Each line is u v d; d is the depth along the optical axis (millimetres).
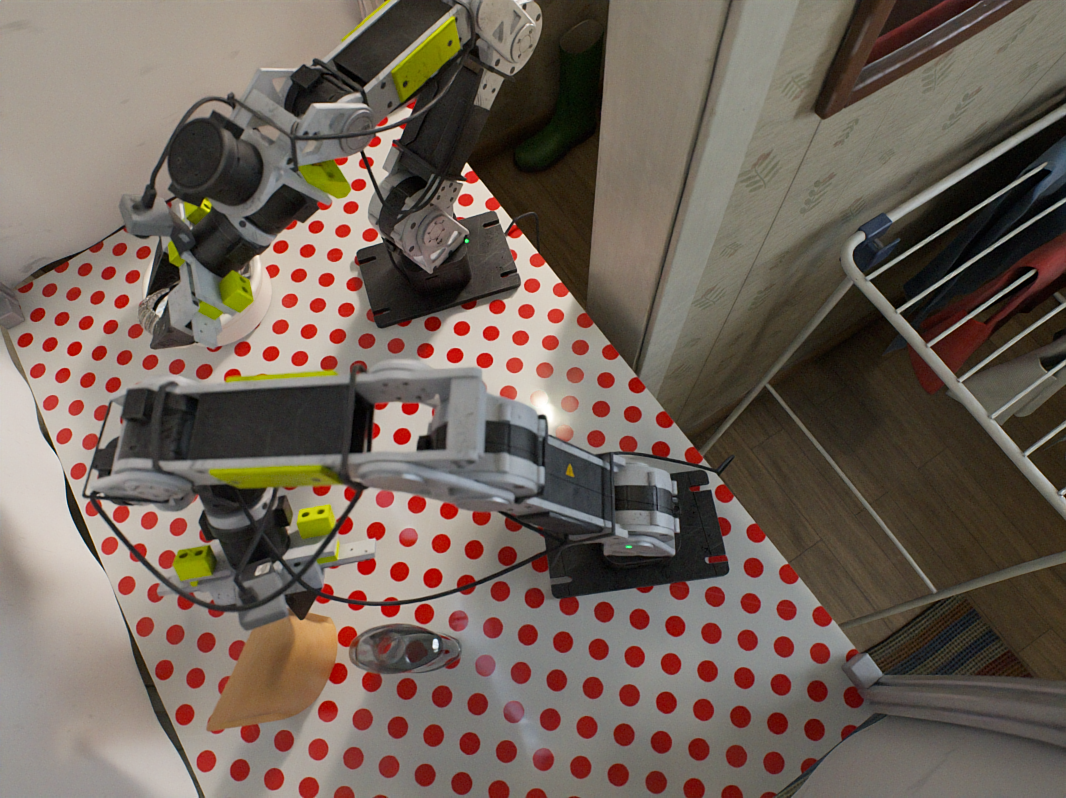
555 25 1872
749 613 802
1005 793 478
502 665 791
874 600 1647
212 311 633
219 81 935
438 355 934
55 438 909
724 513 845
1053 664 1581
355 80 665
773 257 990
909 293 1522
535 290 965
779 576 816
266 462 462
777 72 582
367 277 969
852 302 1593
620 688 778
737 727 759
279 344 948
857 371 1859
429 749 762
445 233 858
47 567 733
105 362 947
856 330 1870
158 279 700
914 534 1699
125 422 496
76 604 746
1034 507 1711
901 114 816
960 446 1775
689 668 783
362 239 1005
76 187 934
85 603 764
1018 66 911
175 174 551
